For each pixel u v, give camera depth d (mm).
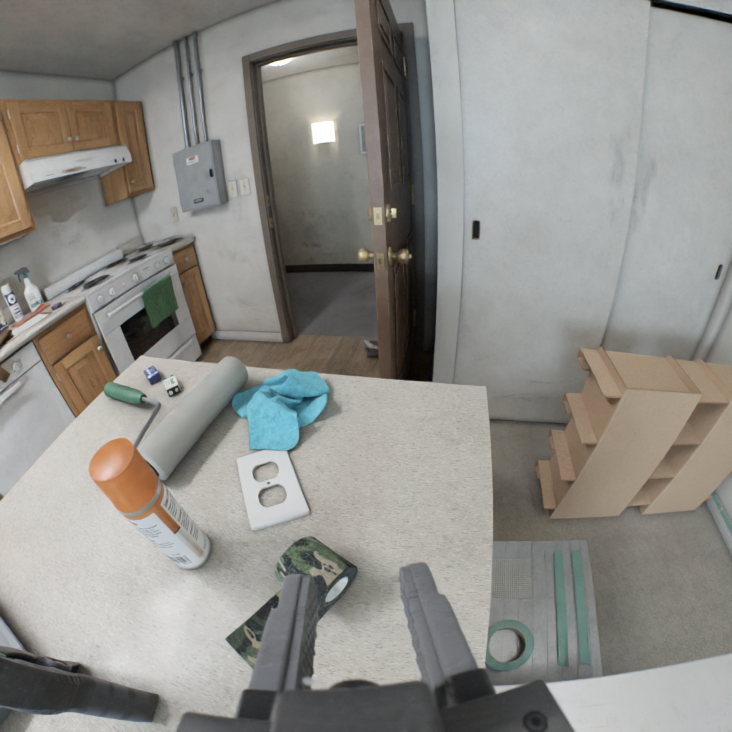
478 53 743
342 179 3160
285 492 361
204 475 382
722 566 676
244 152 1716
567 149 863
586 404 991
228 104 1524
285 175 3240
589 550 959
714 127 596
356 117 2720
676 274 985
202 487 365
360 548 298
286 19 1148
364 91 724
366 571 275
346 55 2113
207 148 1631
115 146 1408
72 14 650
